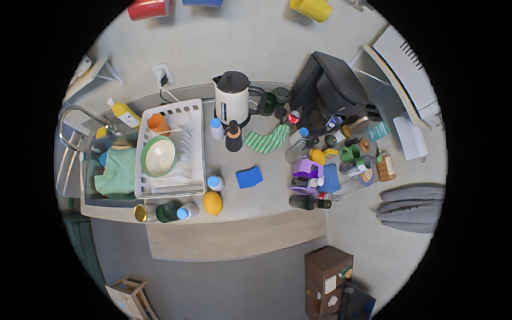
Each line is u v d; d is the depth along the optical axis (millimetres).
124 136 511
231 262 1185
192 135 545
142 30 189
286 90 551
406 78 178
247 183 497
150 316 630
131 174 530
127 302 486
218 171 524
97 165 494
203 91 551
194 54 361
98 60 166
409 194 406
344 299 626
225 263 1173
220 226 1279
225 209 490
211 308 959
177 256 1117
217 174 520
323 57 334
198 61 398
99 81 261
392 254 460
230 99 403
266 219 1353
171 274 1034
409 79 168
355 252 859
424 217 263
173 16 192
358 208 918
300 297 1104
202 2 138
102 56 179
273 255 1253
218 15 232
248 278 1148
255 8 222
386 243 549
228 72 389
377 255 599
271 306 1044
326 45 346
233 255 1210
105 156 548
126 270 898
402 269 319
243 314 975
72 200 876
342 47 336
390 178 529
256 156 558
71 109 179
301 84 482
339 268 818
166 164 416
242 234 1284
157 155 412
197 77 479
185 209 378
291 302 1076
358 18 182
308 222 1390
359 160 455
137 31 183
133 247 1033
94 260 699
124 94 407
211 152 539
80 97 249
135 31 179
